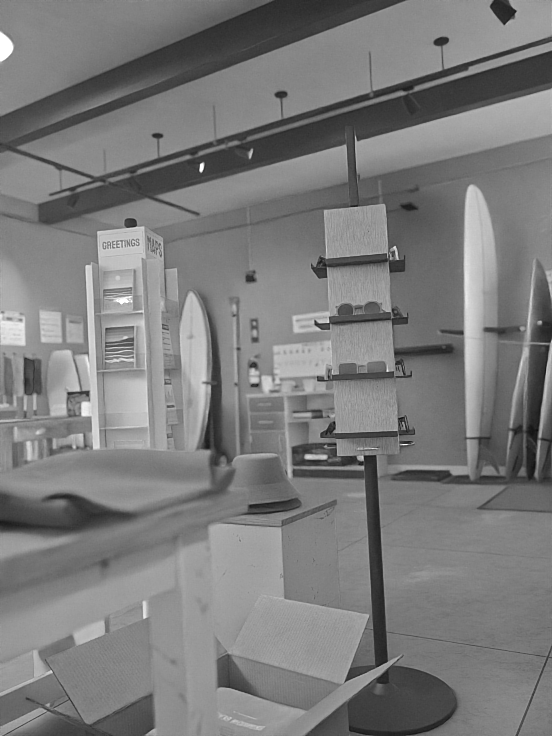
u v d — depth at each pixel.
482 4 3.815
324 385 6.939
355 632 1.488
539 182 5.928
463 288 6.286
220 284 7.808
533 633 2.243
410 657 2.096
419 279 6.516
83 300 7.615
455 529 3.921
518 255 6.021
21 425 4.021
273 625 1.608
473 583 2.841
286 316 7.325
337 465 6.462
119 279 2.235
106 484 0.839
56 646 1.856
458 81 4.712
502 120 5.517
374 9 3.439
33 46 4.015
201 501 0.780
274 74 4.522
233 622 1.948
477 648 2.140
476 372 5.751
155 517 0.705
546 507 4.433
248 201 7.447
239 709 1.417
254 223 7.555
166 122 5.213
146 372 2.177
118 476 0.883
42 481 0.893
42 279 7.123
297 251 7.253
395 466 6.627
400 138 5.799
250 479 2.021
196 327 7.565
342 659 1.448
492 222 6.145
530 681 1.886
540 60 4.420
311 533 2.017
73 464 0.926
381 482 6.050
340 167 6.472
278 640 1.565
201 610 0.824
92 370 2.262
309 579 1.987
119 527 0.658
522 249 6.003
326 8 3.489
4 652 0.591
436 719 1.670
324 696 1.428
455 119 5.446
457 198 6.319
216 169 5.851
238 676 1.580
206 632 0.830
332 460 6.492
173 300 2.405
